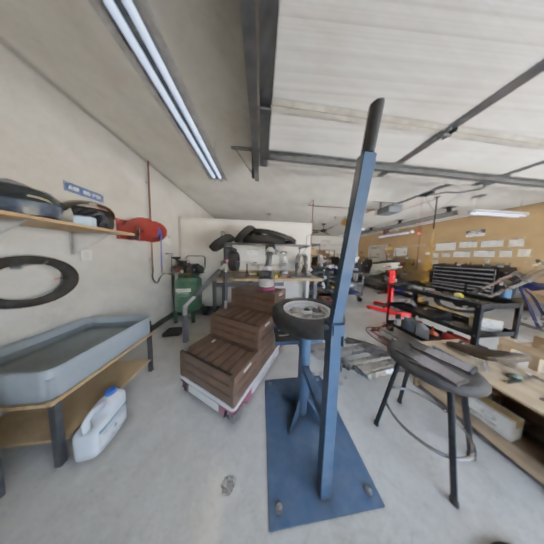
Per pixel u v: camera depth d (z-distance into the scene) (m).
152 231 1.325
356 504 0.533
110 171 1.216
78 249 0.984
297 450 0.678
